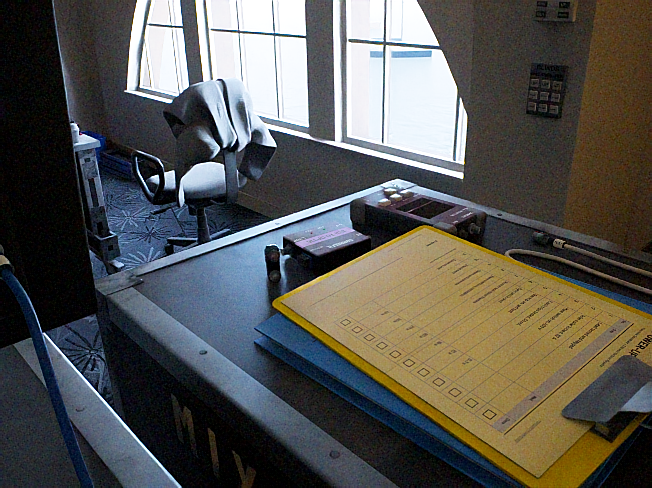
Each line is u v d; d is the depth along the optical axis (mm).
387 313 561
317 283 620
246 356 557
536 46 1708
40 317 448
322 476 421
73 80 5345
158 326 605
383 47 2968
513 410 439
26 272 426
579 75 1641
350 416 478
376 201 837
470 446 417
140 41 4806
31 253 422
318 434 457
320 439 452
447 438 428
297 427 465
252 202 4082
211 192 2965
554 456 399
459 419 437
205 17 4030
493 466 402
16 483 419
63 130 401
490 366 483
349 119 3308
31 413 488
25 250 418
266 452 475
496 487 405
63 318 462
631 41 1763
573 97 1672
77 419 478
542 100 1733
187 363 548
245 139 2805
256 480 510
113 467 430
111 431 464
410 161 2949
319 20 3147
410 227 782
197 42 4085
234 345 574
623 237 2211
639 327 506
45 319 452
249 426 485
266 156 3084
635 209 2177
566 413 428
